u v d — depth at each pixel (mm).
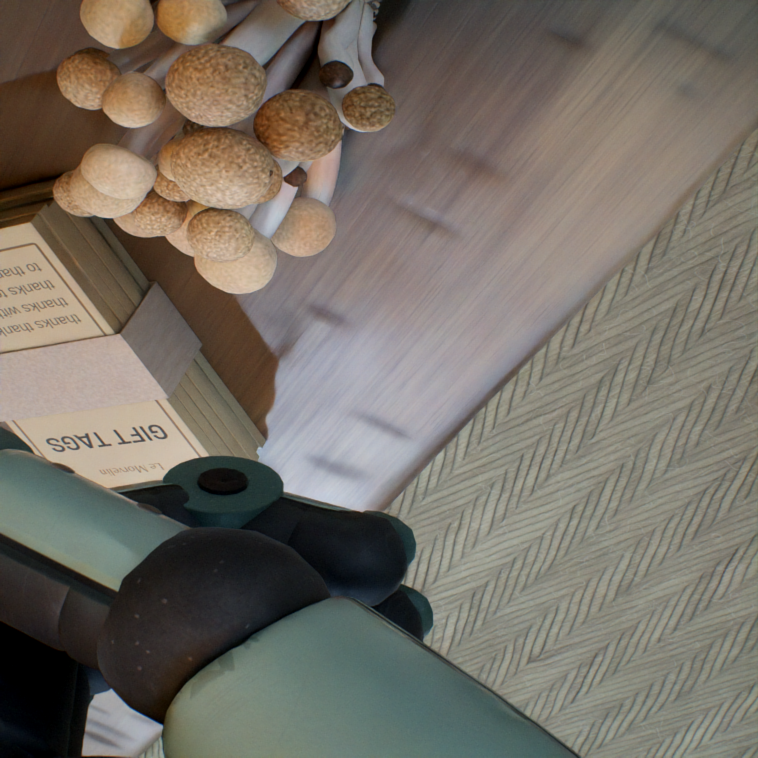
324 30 339
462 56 365
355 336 439
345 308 433
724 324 1388
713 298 1370
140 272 441
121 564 127
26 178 427
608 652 1776
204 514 162
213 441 456
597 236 393
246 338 451
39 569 128
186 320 452
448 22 359
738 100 354
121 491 164
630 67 355
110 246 432
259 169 295
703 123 361
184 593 122
